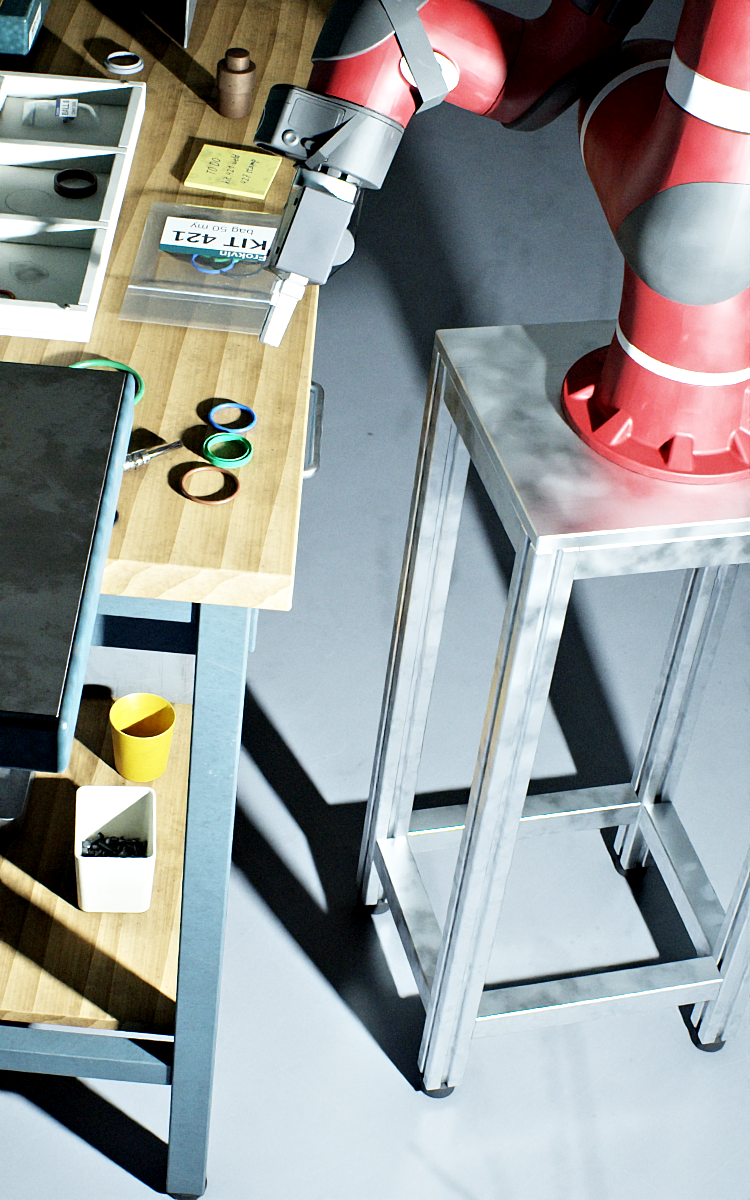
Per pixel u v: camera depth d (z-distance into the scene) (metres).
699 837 2.645
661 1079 2.355
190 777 1.748
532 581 1.800
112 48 2.169
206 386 1.732
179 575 1.564
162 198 1.949
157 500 1.615
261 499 1.628
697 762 2.746
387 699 2.289
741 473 1.851
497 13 1.624
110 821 2.175
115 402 1.134
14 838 2.198
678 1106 2.329
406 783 2.352
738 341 1.796
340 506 3.071
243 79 2.046
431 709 2.772
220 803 1.767
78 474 1.085
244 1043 2.339
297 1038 2.352
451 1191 2.218
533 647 1.865
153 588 1.574
